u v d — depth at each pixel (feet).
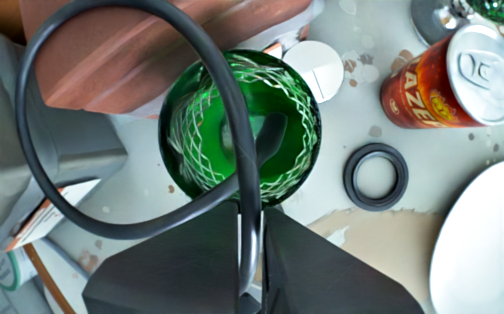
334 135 0.801
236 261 0.203
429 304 0.805
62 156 0.549
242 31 0.512
